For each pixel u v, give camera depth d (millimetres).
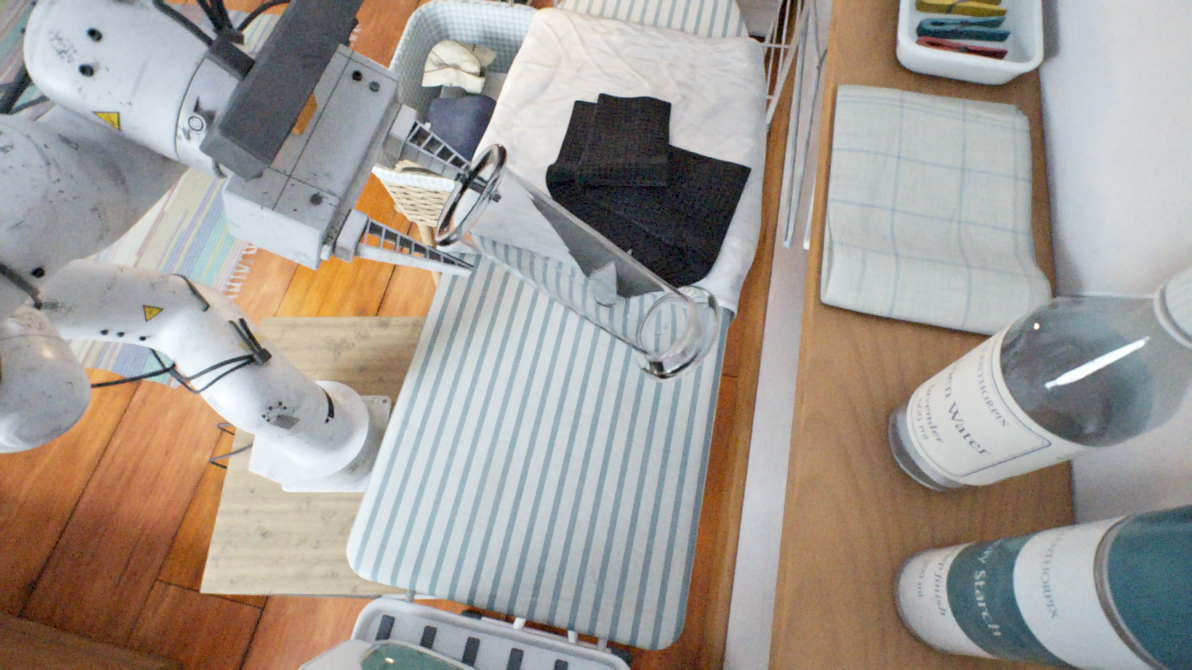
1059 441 274
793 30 1949
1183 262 338
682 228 827
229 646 1435
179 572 1501
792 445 412
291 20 304
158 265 1835
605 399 750
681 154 882
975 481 347
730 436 1591
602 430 735
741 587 1232
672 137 899
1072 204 443
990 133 478
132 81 324
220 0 347
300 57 306
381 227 384
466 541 689
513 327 790
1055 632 239
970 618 291
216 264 1832
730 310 809
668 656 1407
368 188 1932
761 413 1375
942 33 523
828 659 352
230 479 826
